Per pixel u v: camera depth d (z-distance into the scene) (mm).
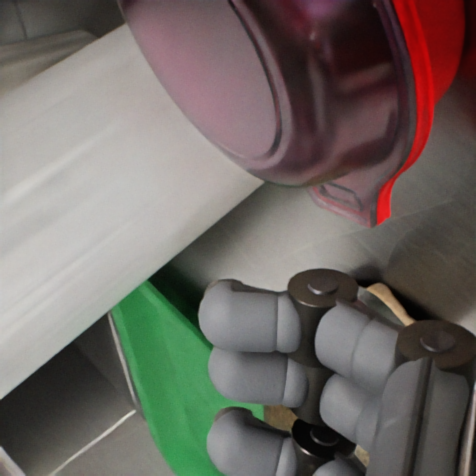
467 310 519
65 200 501
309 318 220
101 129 509
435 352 208
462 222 481
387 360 211
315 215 580
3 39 785
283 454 239
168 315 776
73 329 527
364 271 574
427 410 197
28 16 725
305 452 237
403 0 365
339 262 589
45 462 1074
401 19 366
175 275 791
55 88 519
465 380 207
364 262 568
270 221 624
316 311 219
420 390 199
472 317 519
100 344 1054
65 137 506
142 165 513
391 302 554
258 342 223
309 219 587
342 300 219
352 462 237
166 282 814
